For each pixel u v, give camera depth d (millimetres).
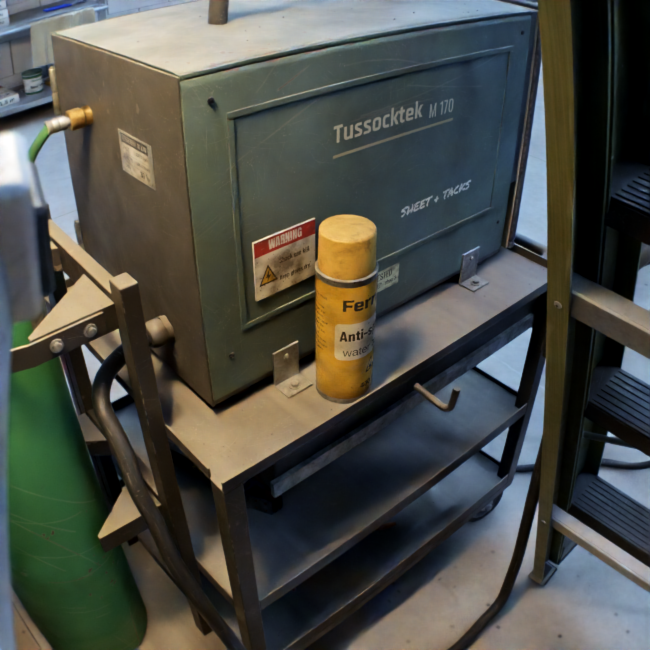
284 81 616
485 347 992
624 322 519
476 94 818
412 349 870
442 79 763
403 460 1070
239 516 718
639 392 755
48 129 678
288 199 689
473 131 848
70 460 727
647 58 469
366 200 771
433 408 1165
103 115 682
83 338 629
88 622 849
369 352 762
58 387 691
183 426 754
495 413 1156
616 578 1242
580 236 551
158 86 570
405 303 951
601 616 1173
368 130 720
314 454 822
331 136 689
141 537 1121
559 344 605
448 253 936
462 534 1347
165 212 653
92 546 799
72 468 733
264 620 1025
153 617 1017
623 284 683
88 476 776
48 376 666
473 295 969
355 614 1198
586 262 570
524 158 958
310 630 990
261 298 725
